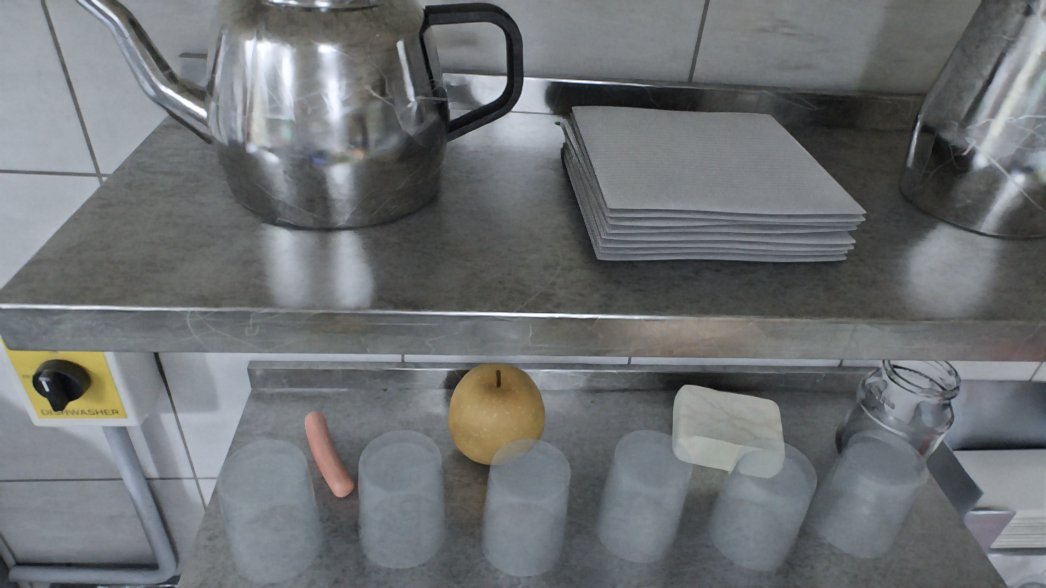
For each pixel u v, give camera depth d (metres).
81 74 0.537
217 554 0.569
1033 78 0.401
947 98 0.445
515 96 0.434
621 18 0.543
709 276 0.387
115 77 0.540
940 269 0.414
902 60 0.581
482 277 0.368
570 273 0.378
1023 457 0.876
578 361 0.755
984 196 0.440
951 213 0.459
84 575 0.867
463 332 0.348
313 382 0.727
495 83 0.553
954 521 0.659
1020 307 0.387
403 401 0.728
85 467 0.792
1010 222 0.443
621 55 0.560
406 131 0.377
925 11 0.558
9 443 0.761
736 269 0.395
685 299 0.367
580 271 0.380
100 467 0.794
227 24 0.347
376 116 0.362
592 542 0.607
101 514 0.842
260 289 0.343
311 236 0.387
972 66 0.428
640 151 0.434
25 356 0.613
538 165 0.488
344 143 0.360
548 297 0.358
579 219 0.428
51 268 0.343
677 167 0.418
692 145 0.449
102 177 0.587
